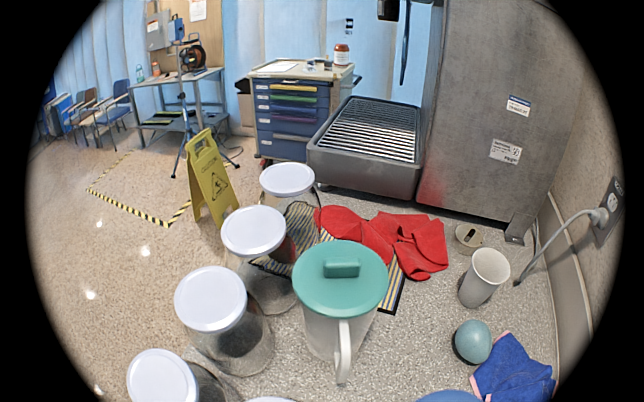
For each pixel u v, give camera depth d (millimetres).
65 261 1405
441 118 458
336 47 1828
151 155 2662
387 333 390
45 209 1868
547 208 511
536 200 474
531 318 373
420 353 358
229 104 2732
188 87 2727
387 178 572
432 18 566
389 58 2012
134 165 2509
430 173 533
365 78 2188
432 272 481
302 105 1870
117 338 1073
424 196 569
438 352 356
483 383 287
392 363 349
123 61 2693
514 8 274
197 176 1578
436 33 456
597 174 314
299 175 427
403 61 456
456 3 316
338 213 595
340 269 262
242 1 1966
